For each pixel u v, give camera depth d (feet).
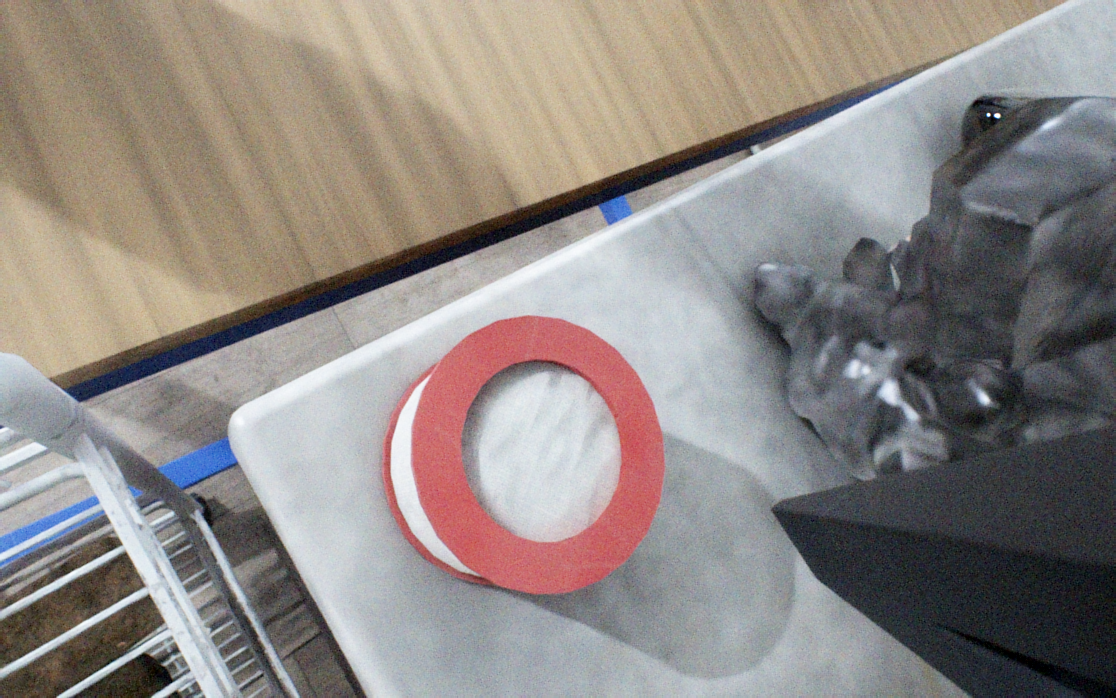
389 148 0.950
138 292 0.786
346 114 0.938
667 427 0.548
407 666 0.433
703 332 0.585
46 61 0.809
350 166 0.922
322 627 2.172
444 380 0.394
